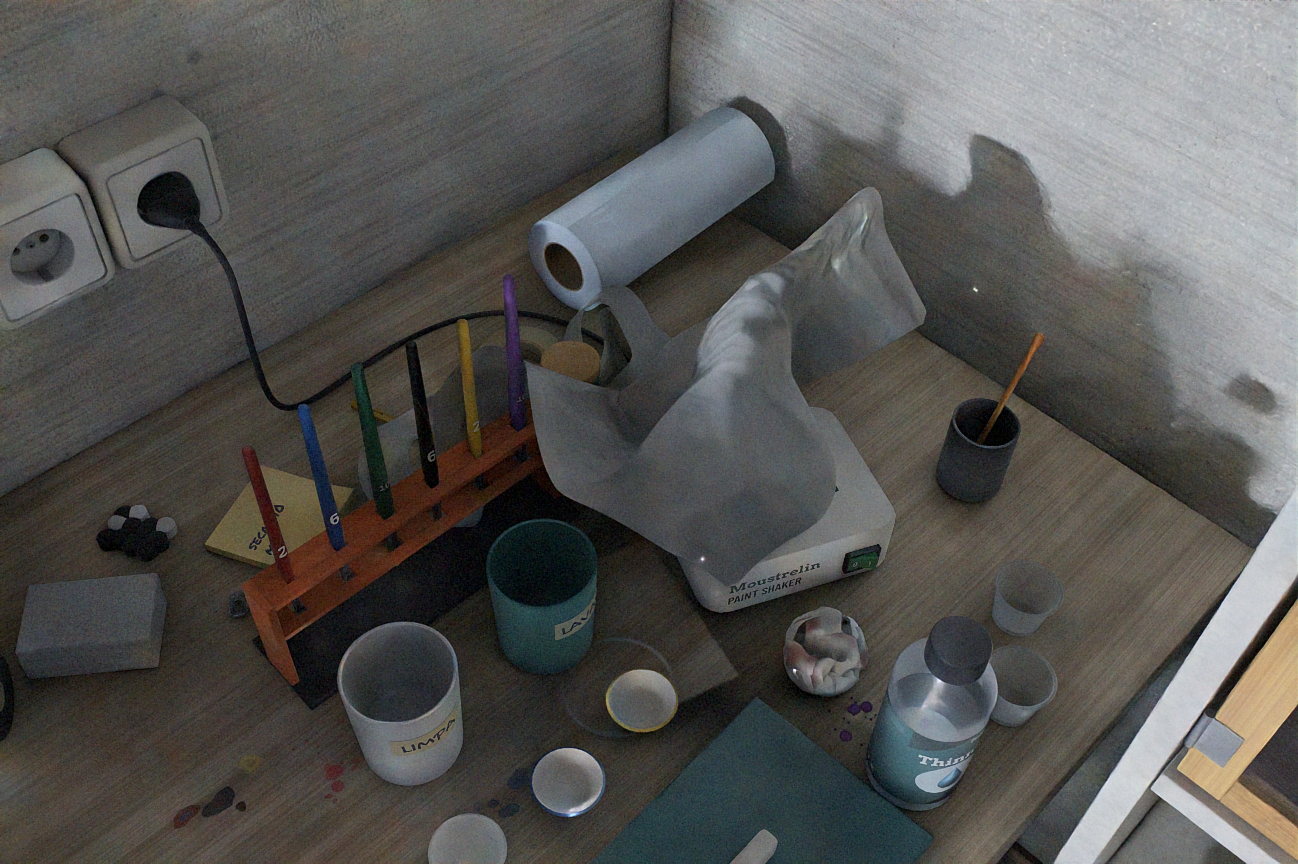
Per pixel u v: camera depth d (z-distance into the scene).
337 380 0.973
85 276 0.796
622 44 1.112
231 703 0.790
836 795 0.730
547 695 0.800
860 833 0.715
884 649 0.829
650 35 1.133
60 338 0.865
